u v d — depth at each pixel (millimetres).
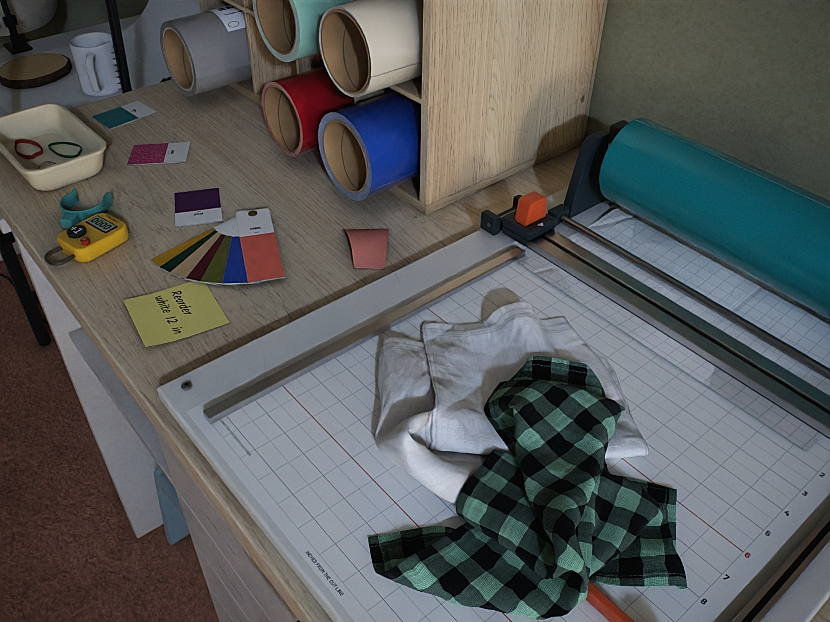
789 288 632
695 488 528
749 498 522
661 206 697
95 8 2050
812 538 491
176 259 745
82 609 1400
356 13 684
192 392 591
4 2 1516
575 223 762
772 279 641
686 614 456
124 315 683
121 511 1569
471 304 679
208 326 672
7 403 1793
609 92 884
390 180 789
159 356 643
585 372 590
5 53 1564
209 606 1412
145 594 1427
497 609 449
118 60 1097
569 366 590
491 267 709
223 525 681
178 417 573
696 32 766
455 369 601
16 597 1414
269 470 534
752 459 548
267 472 533
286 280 726
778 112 734
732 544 494
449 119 763
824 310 617
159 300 697
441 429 532
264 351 628
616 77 868
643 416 579
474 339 638
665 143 699
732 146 789
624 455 540
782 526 504
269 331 670
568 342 639
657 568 467
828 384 607
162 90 1052
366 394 593
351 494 520
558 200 817
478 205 834
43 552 1490
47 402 1799
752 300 685
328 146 816
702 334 641
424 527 499
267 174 878
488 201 841
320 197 841
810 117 711
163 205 824
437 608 457
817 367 609
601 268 705
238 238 767
